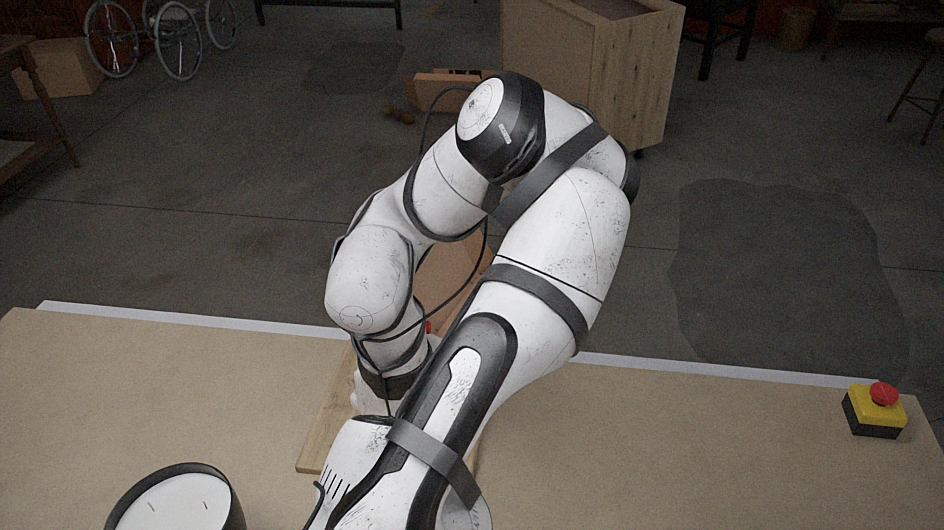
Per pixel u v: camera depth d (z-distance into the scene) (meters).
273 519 0.962
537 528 0.939
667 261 2.805
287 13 5.697
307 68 4.673
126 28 4.772
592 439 1.057
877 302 2.561
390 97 4.233
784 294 2.614
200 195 3.348
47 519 0.973
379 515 0.486
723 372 1.164
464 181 0.736
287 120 4.011
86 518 0.973
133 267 2.886
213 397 1.151
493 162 0.598
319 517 0.603
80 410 1.136
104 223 3.170
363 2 5.163
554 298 0.538
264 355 1.228
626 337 2.452
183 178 3.490
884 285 2.639
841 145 3.557
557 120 0.606
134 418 1.119
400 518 0.483
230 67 4.734
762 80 4.269
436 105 3.984
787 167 3.391
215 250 2.968
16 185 3.486
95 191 3.412
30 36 3.185
